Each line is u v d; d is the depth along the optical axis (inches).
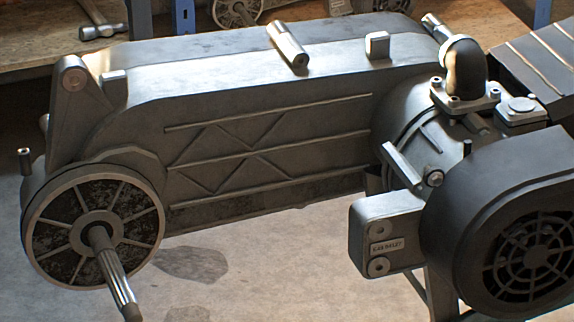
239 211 50.79
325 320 103.29
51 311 104.36
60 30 113.80
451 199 44.54
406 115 49.03
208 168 49.36
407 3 124.88
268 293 105.91
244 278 107.42
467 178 44.49
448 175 45.01
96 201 47.33
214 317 103.66
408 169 46.88
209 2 125.40
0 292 106.24
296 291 106.08
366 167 51.54
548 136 45.25
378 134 50.16
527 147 44.86
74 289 48.85
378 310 104.19
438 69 50.56
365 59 49.98
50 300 105.42
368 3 121.41
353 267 108.44
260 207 51.03
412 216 45.77
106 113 47.05
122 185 47.28
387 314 103.80
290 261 109.11
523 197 43.37
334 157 51.02
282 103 49.00
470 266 44.04
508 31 129.50
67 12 116.35
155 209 48.34
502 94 49.05
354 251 46.46
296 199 51.40
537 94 47.26
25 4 117.58
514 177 43.80
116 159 47.47
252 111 48.74
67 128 46.84
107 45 111.72
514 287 46.61
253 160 49.84
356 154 51.30
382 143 49.92
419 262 46.94
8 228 112.92
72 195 46.88
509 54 49.38
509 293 47.40
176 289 106.38
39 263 47.85
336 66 49.44
